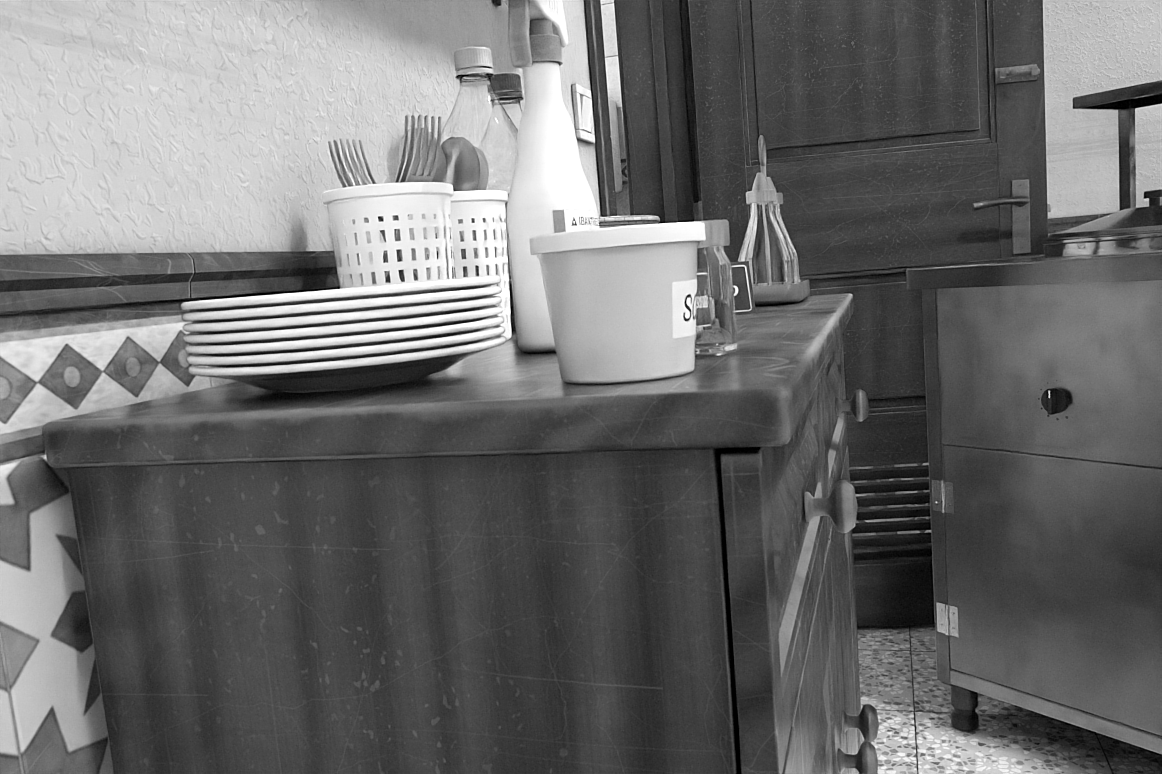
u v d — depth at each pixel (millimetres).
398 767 530
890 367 2474
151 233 659
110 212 625
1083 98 2098
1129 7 2628
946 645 1989
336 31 895
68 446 543
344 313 533
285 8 819
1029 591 1821
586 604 487
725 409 442
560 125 735
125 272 618
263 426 507
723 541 471
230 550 539
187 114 698
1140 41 2633
